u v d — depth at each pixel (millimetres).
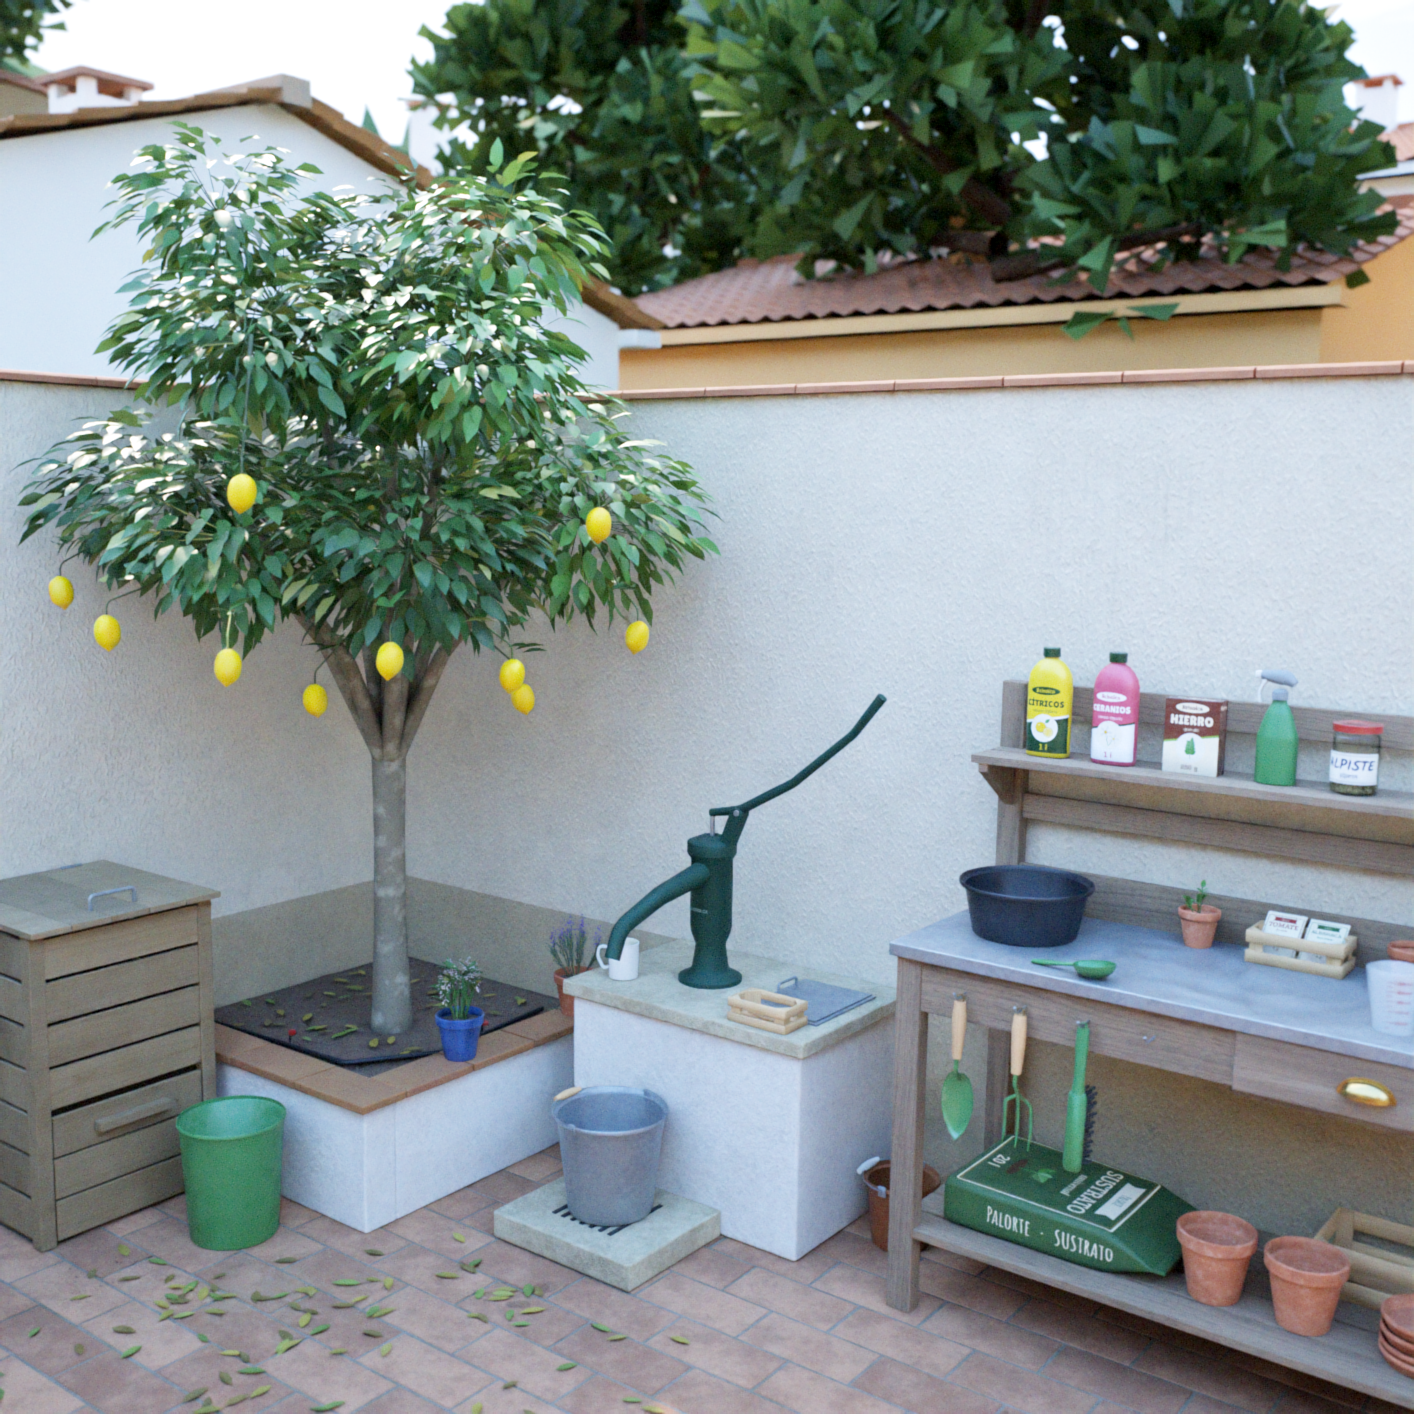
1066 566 3647
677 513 4194
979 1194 3438
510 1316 3446
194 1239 3756
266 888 4774
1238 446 3377
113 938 3787
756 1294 3565
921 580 3887
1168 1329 3441
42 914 3743
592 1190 3708
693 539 4197
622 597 4105
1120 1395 3183
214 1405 3102
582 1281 3613
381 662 3371
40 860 4168
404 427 3617
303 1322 3409
